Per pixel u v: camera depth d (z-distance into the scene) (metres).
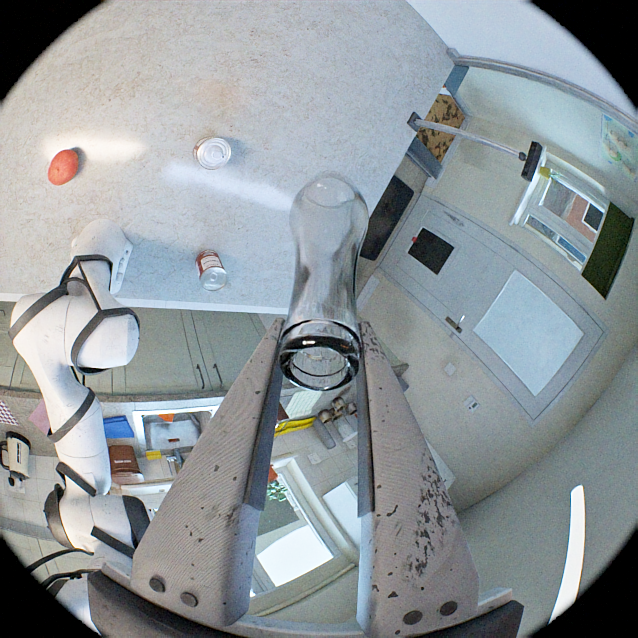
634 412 0.357
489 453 1.509
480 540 0.836
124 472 0.798
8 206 0.198
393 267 2.359
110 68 0.182
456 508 1.602
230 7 0.198
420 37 0.391
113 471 0.780
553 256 1.217
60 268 0.414
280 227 0.739
